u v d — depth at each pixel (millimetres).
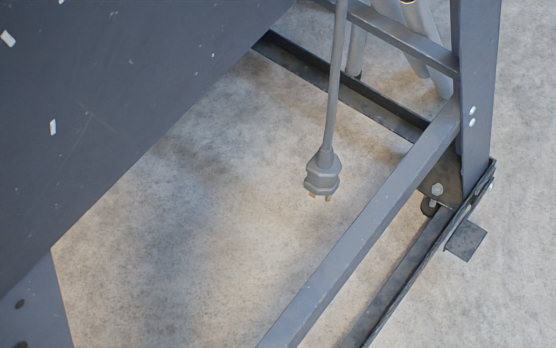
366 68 1453
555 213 1327
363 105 1339
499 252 1284
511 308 1237
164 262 1238
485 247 1287
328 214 1298
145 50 382
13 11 294
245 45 470
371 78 1442
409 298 1234
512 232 1304
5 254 373
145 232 1261
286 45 1373
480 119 1081
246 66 1438
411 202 1319
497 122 1412
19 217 367
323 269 885
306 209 1300
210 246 1256
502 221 1313
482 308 1234
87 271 1222
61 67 335
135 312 1195
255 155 1345
